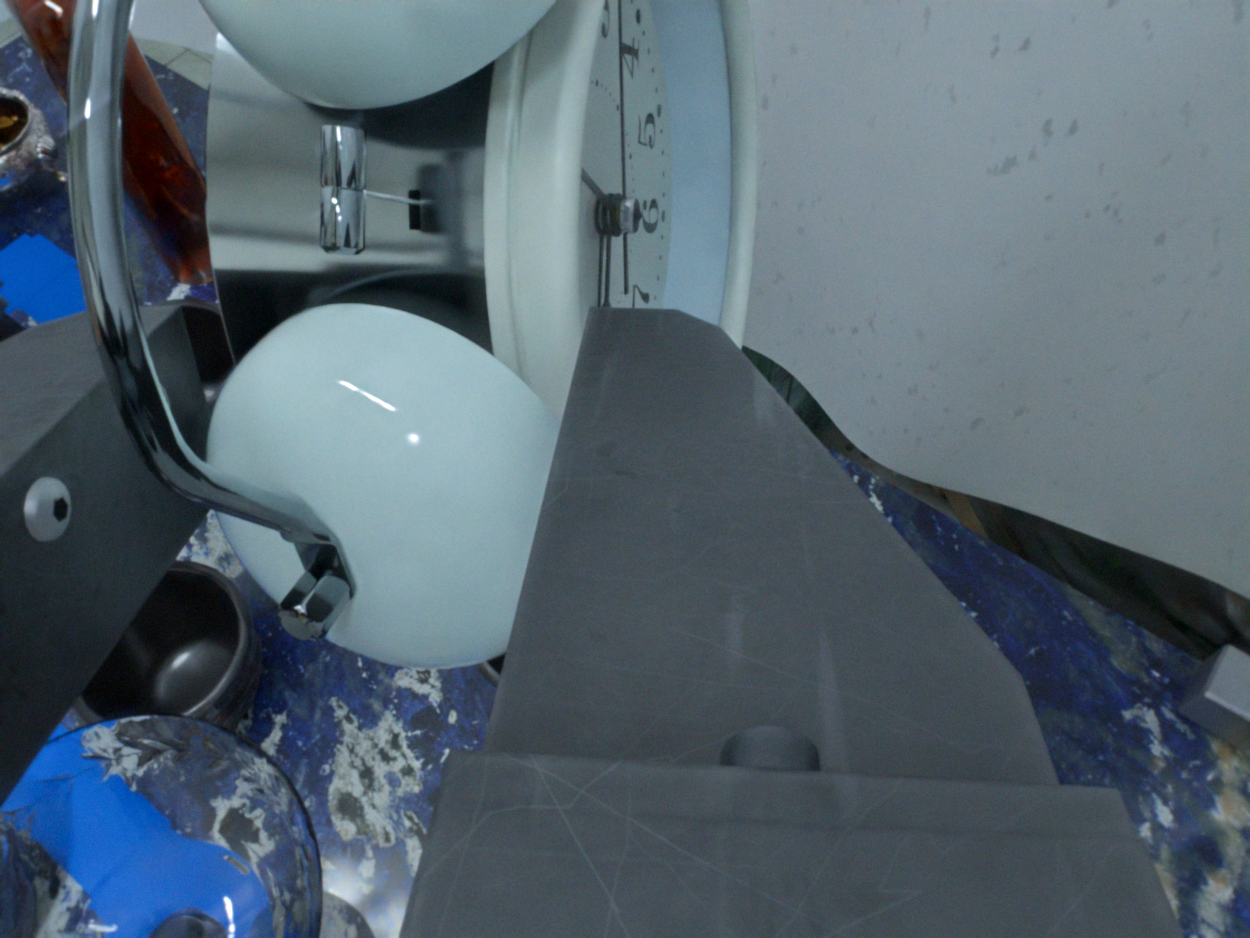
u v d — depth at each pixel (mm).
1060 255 364
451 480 110
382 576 117
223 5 108
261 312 134
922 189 376
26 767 95
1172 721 445
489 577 116
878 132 381
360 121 126
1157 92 302
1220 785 431
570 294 125
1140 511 461
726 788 52
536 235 123
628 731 64
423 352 113
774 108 417
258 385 115
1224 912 406
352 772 446
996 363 421
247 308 134
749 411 98
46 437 98
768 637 71
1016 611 473
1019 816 51
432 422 110
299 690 466
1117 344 389
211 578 433
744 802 52
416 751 450
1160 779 433
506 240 124
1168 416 407
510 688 68
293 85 113
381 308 118
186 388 124
